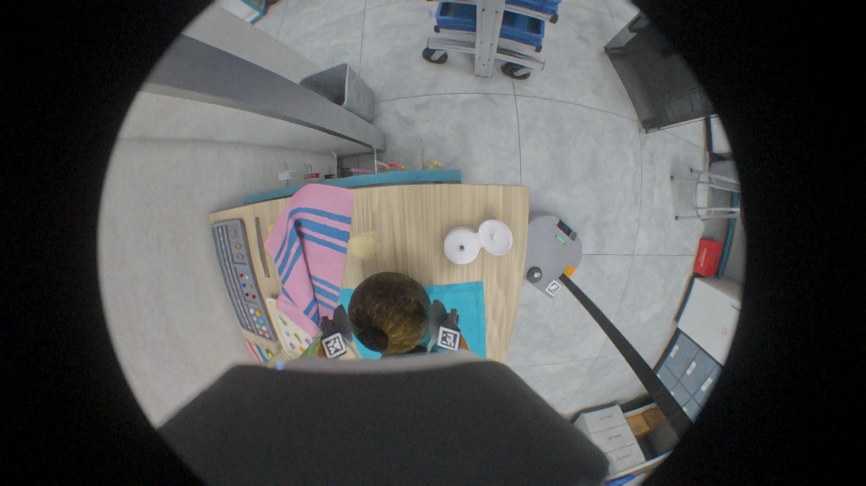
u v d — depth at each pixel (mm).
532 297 1025
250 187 495
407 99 877
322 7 722
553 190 865
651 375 214
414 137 929
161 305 216
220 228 334
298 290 303
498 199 232
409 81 846
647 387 206
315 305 316
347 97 641
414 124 910
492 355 290
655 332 882
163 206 226
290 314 321
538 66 567
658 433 673
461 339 161
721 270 506
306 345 369
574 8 472
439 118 881
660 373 824
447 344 167
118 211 120
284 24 786
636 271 842
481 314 273
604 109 666
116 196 112
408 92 865
